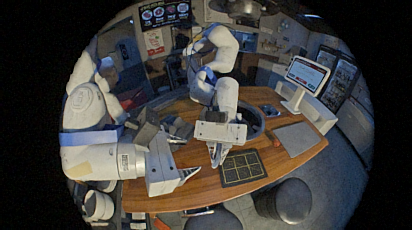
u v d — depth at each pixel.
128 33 1.679
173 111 0.591
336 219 0.424
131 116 0.506
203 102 0.320
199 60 1.979
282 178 0.958
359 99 0.869
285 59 2.016
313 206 0.663
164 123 0.481
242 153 0.394
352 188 0.581
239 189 0.303
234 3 0.132
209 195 0.291
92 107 0.069
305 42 1.735
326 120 0.511
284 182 0.544
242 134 0.237
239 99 0.682
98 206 0.206
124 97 1.227
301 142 0.422
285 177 0.961
